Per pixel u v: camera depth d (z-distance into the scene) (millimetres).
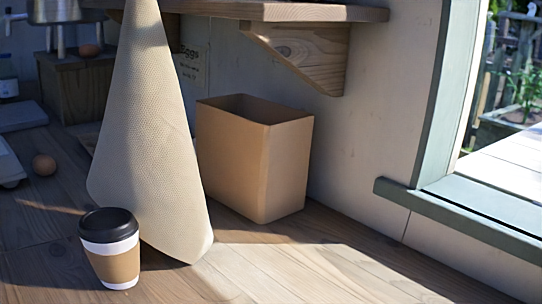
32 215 598
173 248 483
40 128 980
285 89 692
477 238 471
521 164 634
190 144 471
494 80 2812
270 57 700
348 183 636
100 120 1051
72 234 561
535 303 428
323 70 555
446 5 442
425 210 524
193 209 485
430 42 474
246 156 589
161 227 472
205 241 513
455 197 525
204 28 830
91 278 473
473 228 473
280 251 556
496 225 455
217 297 460
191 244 493
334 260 539
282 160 589
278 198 615
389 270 518
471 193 536
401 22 496
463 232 485
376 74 548
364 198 618
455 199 519
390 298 464
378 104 558
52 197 658
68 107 984
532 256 415
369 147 589
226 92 825
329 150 651
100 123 1032
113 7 678
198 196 490
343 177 642
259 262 531
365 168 603
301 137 597
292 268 521
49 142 894
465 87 524
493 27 4004
